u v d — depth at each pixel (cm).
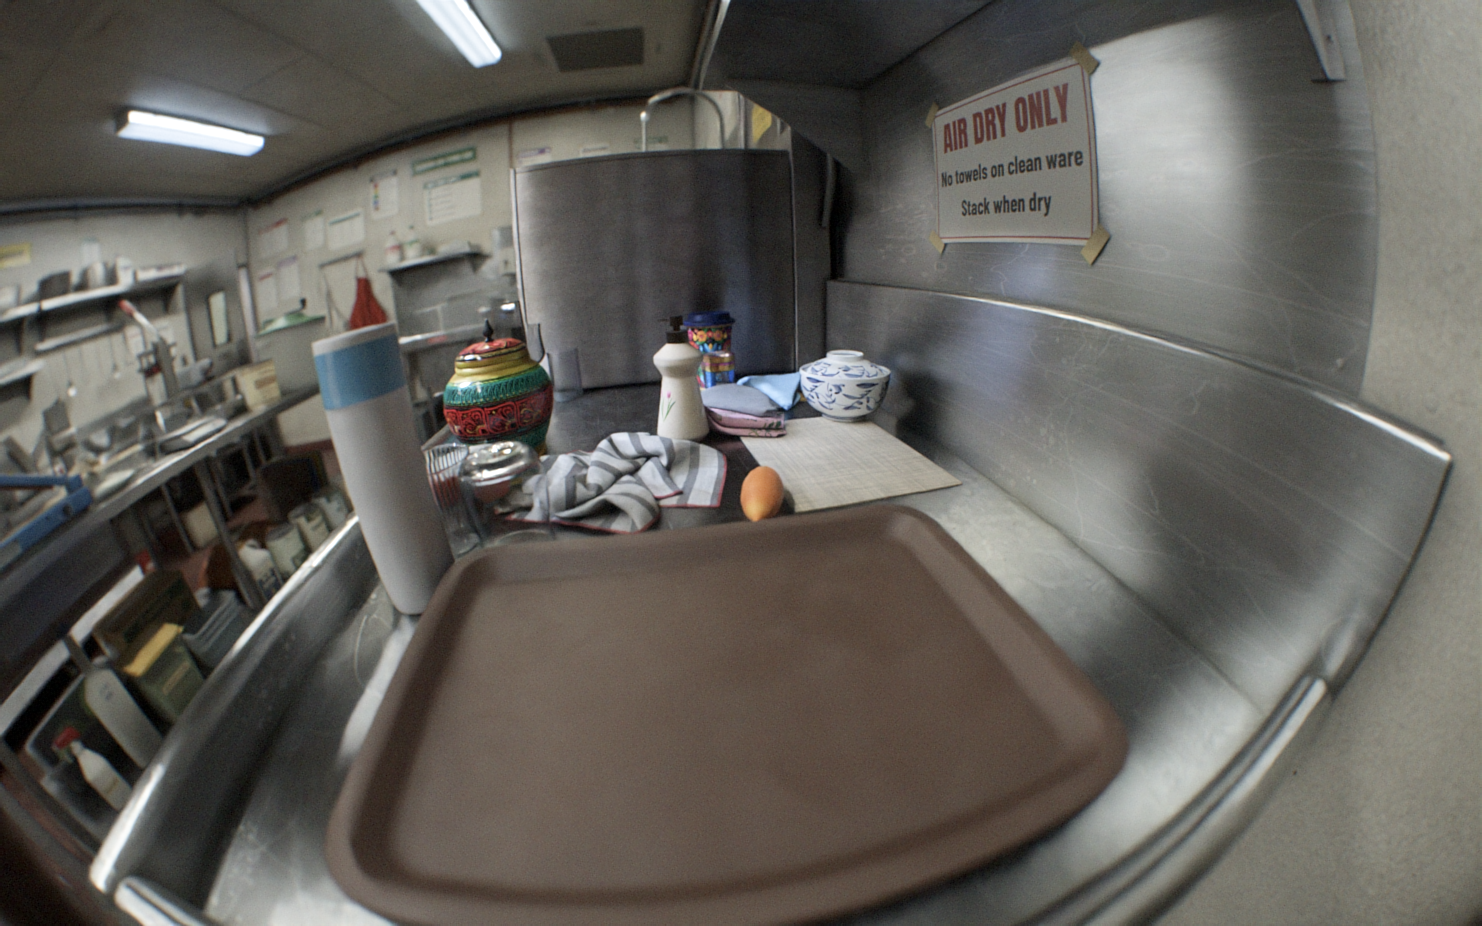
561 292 91.0
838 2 38.4
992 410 49.7
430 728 21.2
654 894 13.7
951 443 59.3
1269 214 14.0
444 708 22.8
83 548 42.3
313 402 340.7
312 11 85.4
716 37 49.6
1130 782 15.6
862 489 50.7
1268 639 15.8
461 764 19.4
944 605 30.2
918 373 65.8
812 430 68.8
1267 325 16.8
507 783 18.8
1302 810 9.5
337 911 10.6
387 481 28.8
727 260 93.7
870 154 71.9
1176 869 7.6
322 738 20.1
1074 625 28.0
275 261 280.3
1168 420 25.7
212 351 223.1
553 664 26.9
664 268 92.5
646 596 33.3
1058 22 24.8
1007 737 19.5
